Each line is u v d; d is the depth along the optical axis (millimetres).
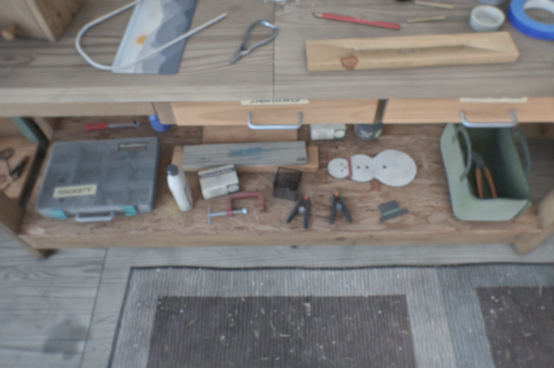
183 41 828
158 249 1572
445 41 799
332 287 1489
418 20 854
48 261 1550
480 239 1445
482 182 1477
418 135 1592
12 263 1547
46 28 805
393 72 783
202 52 814
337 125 1545
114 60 801
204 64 797
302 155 1477
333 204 1416
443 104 857
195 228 1395
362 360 1364
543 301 1460
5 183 1633
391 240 1446
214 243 1453
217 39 834
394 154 1536
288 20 863
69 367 1361
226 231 1389
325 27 851
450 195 1455
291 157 1472
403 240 1446
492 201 1270
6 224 1332
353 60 773
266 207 1435
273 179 1493
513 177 1368
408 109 868
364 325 1421
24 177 1647
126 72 785
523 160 1774
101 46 825
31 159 1691
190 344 1392
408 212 1422
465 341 1392
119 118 1644
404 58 775
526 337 1398
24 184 1639
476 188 1464
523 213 1418
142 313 1446
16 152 1710
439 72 783
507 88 778
